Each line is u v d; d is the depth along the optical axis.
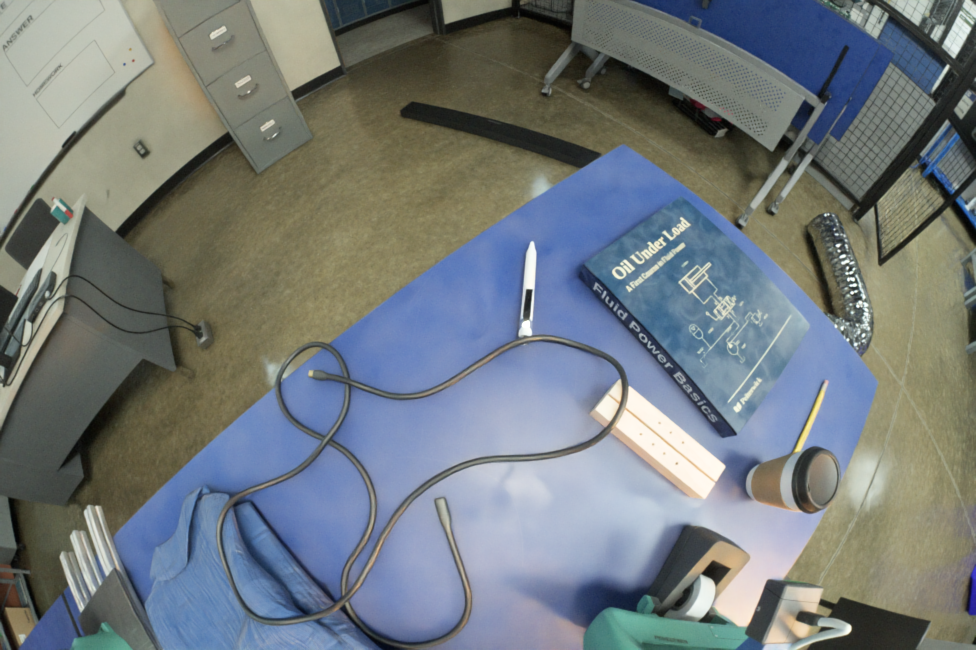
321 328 1.223
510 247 0.439
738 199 1.454
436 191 1.497
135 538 0.255
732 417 0.304
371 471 0.325
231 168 1.748
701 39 1.001
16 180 0.601
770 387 0.314
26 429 0.433
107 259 0.830
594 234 0.444
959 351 0.959
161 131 1.412
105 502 0.827
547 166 1.546
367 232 1.412
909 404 0.910
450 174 1.543
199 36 0.876
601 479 0.315
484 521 0.302
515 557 0.284
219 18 0.882
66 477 0.662
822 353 0.354
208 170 1.783
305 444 0.337
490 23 2.502
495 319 0.396
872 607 0.208
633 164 0.506
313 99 2.024
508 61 2.080
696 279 0.377
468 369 0.364
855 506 0.778
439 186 1.510
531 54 2.133
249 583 0.202
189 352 1.191
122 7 0.627
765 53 0.953
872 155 1.113
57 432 0.585
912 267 1.261
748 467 0.304
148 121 1.288
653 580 0.262
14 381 0.358
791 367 0.350
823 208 1.450
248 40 1.076
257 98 1.350
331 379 0.359
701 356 0.335
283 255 1.387
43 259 0.582
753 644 0.109
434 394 0.361
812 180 1.555
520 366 0.371
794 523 0.264
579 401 0.352
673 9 1.130
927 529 0.587
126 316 0.843
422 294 0.414
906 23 0.449
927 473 0.726
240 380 1.135
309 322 1.235
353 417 0.351
